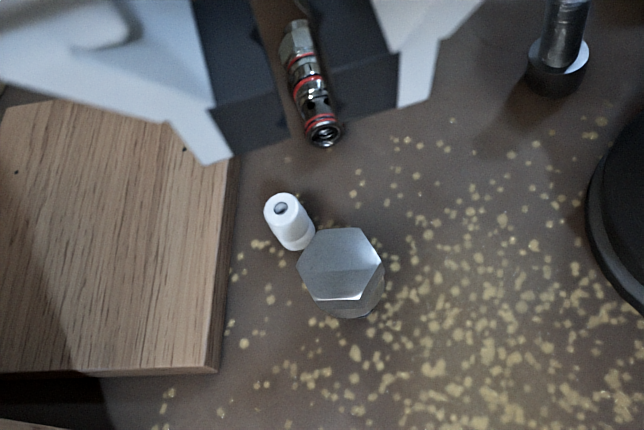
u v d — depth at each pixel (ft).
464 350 0.814
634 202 0.718
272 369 0.873
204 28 0.239
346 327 0.876
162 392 0.901
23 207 1.095
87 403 0.925
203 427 0.857
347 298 0.694
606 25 1.027
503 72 1.035
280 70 1.184
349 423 0.805
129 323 0.907
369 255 0.715
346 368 0.845
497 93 1.016
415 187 0.965
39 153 1.158
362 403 0.814
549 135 0.948
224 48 0.234
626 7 1.036
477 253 0.880
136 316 0.910
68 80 0.180
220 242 0.948
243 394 0.866
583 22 0.856
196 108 0.221
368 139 1.040
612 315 0.786
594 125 0.936
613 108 0.942
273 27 1.255
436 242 0.906
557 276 0.831
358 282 0.701
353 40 0.229
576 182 0.895
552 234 0.864
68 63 0.172
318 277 0.718
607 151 0.873
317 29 0.249
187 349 0.858
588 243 0.843
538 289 0.829
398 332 0.851
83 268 0.985
